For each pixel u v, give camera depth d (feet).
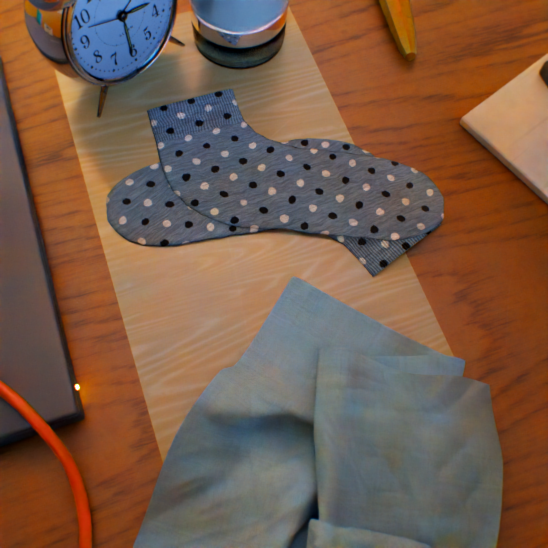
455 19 1.864
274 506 1.295
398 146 1.683
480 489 1.287
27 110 1.687
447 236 1.585
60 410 1.316
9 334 1.375
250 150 1.632
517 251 1.576
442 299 1.520
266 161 1.608
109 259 1.519
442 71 1.786
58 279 1.505
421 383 1.400
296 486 1.304
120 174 1.610
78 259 1.526
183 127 1.661
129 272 1.508
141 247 1.534
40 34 1.461
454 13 1.873
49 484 1.327
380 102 1.737
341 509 1.256
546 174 1.631
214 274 1.513
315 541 1.229
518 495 1.351
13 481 1.327
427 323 1.485
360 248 1.545
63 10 1.411
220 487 1.325
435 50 1.815
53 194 1.592
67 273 1.512
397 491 1.289
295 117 1.696
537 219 1.613
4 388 1.304
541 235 1.596
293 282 1.507
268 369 1.425
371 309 1.493
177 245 1.539
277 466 1.343
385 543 1.223
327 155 1.632
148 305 1.478
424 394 1.378
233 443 1.358
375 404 1.330
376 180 1.613
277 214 1.560
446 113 1.731
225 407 1.324
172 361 1.429
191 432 1.342
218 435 1.353
